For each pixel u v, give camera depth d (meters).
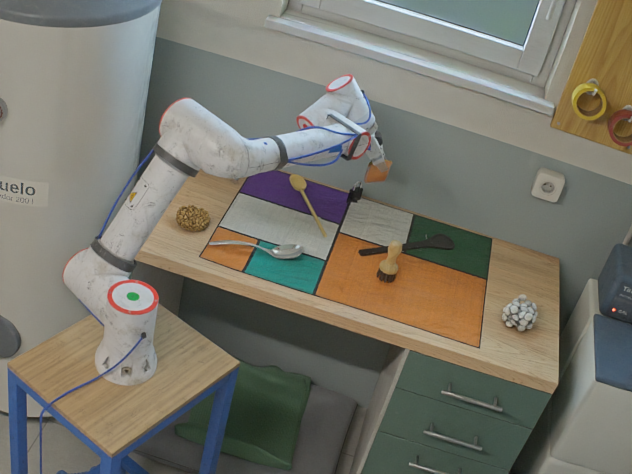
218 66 2.663
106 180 2.384
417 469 2.535
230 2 2.541
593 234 2.676
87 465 2.781
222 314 3.188
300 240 2.516
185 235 2.420
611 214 2.625
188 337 2.214
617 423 2.352
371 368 3.165
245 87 2.681
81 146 2.252
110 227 2.035
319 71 2.598
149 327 1.984
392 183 2.744
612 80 2.384
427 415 2.411
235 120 2.750
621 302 2.490
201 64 2.672
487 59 2.524
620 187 2.570
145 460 2.855
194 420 2.956
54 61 2.070
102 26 2.069
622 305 2.494
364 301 2.358
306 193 2.720
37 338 2.593
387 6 2.516
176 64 2.690
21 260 2.411
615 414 2.336
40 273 2.449
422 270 2.528
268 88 2.665
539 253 2.740
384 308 2.352
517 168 2.618
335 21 2.592
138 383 2.047
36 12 1.991
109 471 1.904
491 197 2.691
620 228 2.642
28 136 2.181
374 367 3.159
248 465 2.801
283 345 3.200
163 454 2.807
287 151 2.039
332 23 2.580
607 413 2.341
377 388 3.032
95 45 2.094
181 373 2.109
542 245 2.738
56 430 2.865
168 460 2.816
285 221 2.576
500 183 2.658
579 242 2.702
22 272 2.437
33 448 2.780
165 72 2.714
